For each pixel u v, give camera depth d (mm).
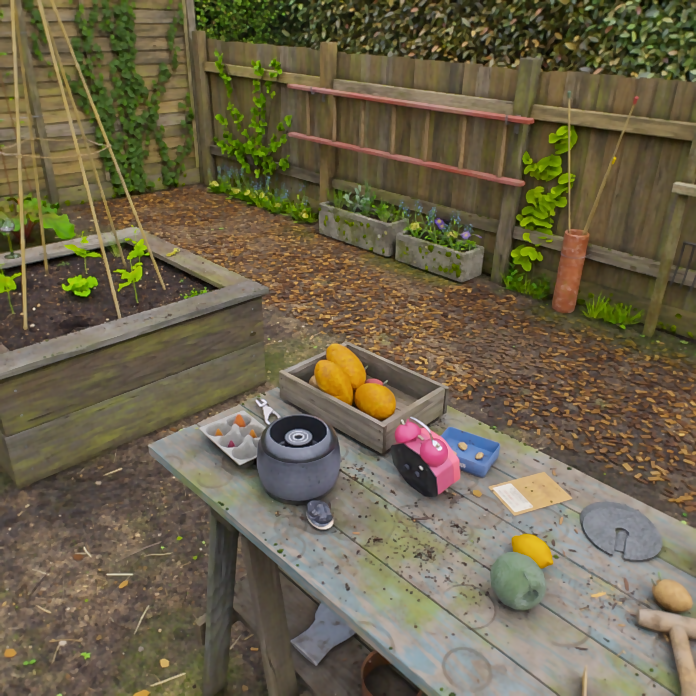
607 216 3697
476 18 5291
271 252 4672
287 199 5639
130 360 2507
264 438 1150
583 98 3588
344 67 4729
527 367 3255
